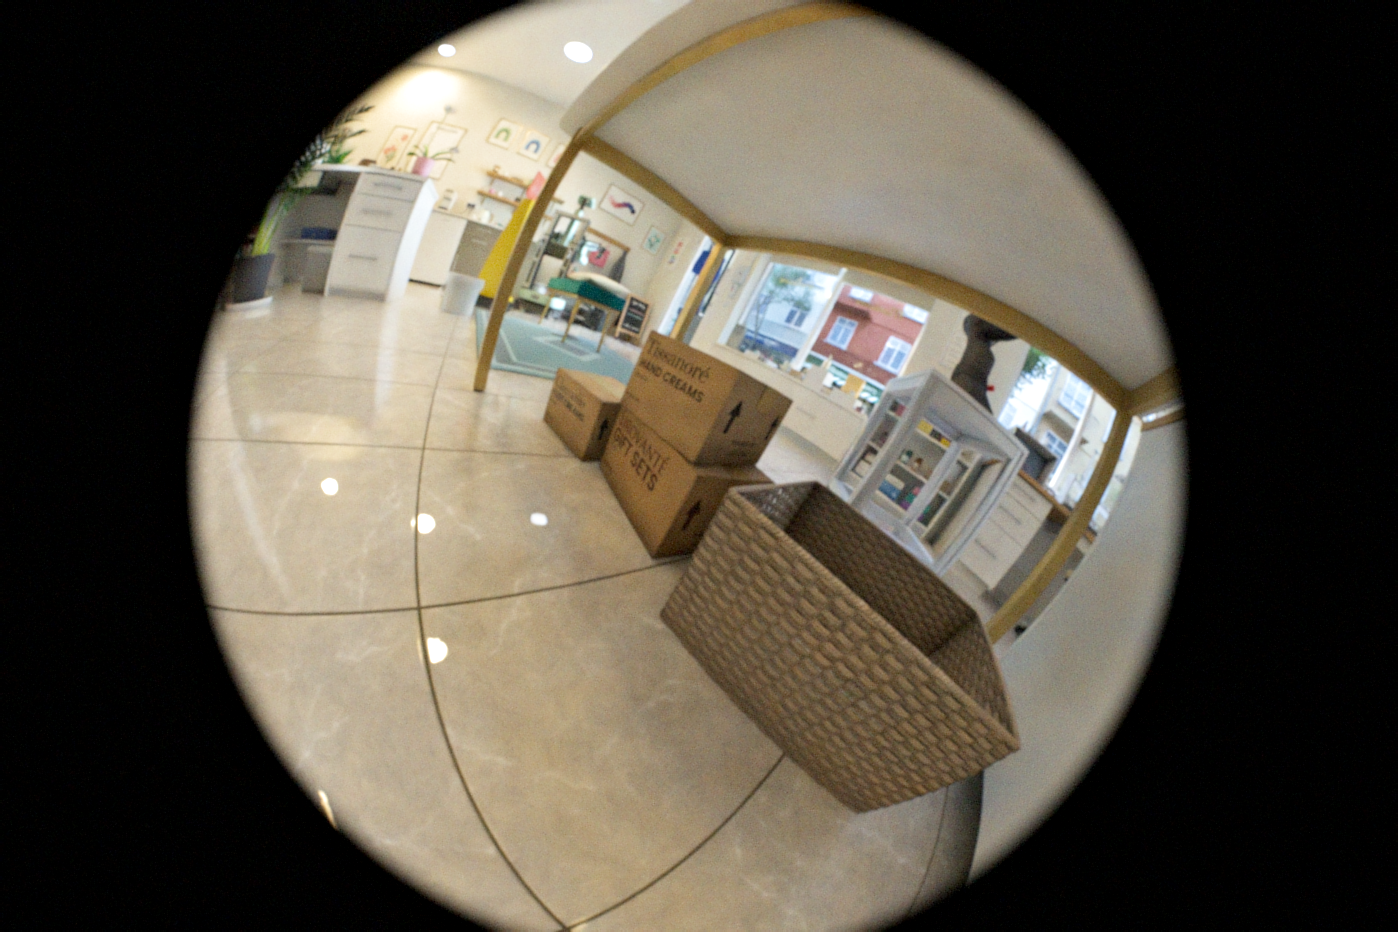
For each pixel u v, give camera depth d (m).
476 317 1.422
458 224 1.929
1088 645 0.119
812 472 1.659
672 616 0.325
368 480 0.254
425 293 1.598
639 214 3.461
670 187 0.575
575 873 0.069
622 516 0.491
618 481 0.521
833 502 0.472
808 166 0.318
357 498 0.225
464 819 0.071
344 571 0.159
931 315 1.762
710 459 0.413
